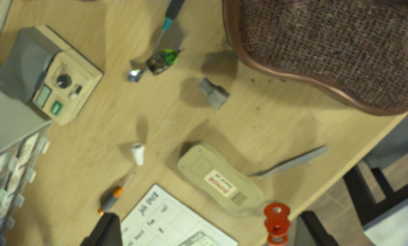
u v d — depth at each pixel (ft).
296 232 0.476
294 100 1.437
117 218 0.466
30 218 2.117
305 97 1.422
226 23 1.157
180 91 1.526
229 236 1.817
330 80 1.128
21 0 1.490
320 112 1.435
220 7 1.339
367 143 1.447
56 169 1.878
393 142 3.532
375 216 1.728
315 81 1.144
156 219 1.861
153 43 1.457
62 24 1.502
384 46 0.999
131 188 1.816
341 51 1.042
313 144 1.502
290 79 1.175
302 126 1.478
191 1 1.351
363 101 1.130
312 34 1.036
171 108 1.570
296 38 1.055
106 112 1.650
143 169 1.746
